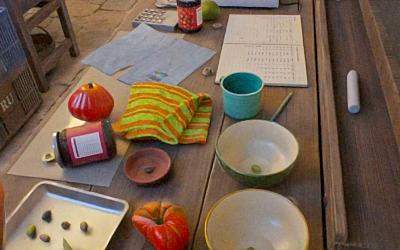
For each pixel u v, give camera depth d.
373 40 0.363
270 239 0.595
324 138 0.309
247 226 0.610
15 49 2.071
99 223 0.644
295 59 1.000
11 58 2.046
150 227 0.573
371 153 0.287
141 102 0.813
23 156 0.783
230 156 0.725
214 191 0.686
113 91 0.946
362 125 0.312
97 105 0.805
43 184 0.692
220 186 0.695
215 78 0.964
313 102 0.870
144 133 0.765
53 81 2.556
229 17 1.218
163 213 0.589
